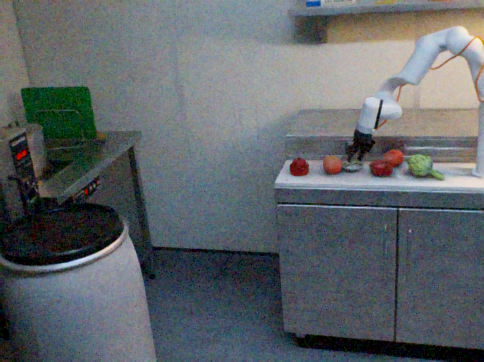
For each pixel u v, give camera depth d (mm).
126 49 3319
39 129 2803
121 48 3323
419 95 3025
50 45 3422
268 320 3214
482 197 2400
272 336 3086
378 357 2875
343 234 2617
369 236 2590
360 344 2973
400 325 2723
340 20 2982
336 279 2712
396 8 2634
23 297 2026
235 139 3367
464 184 2426
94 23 3306
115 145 3183
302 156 2820
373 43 2986
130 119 3479
